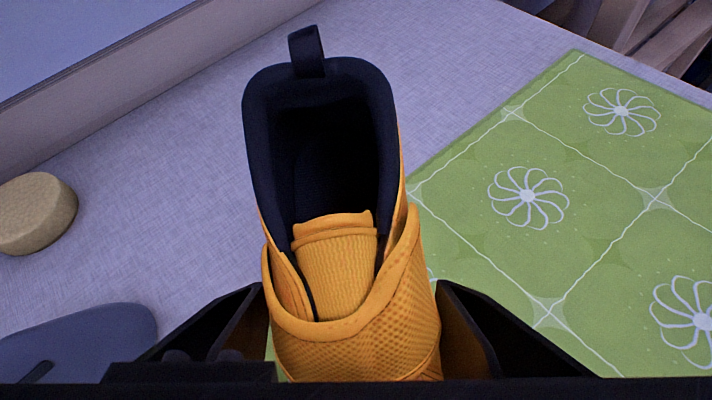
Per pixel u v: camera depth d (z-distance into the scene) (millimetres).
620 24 356
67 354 210
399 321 81
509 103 326
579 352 217
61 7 314
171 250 291
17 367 194
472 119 323
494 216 270
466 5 411
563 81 331
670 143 284
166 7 366
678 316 220
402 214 92
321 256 83
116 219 315
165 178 332
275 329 93
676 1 789
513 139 305
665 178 269
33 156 354
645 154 281
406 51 382
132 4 346
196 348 97
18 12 299
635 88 317
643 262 239
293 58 85
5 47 307
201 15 372
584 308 229
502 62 356
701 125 289
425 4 422
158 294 273
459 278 249
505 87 338
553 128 305
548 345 86
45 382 206
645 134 291
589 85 325
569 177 279
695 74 1303
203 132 357
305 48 84
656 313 222
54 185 309
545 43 362
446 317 102
